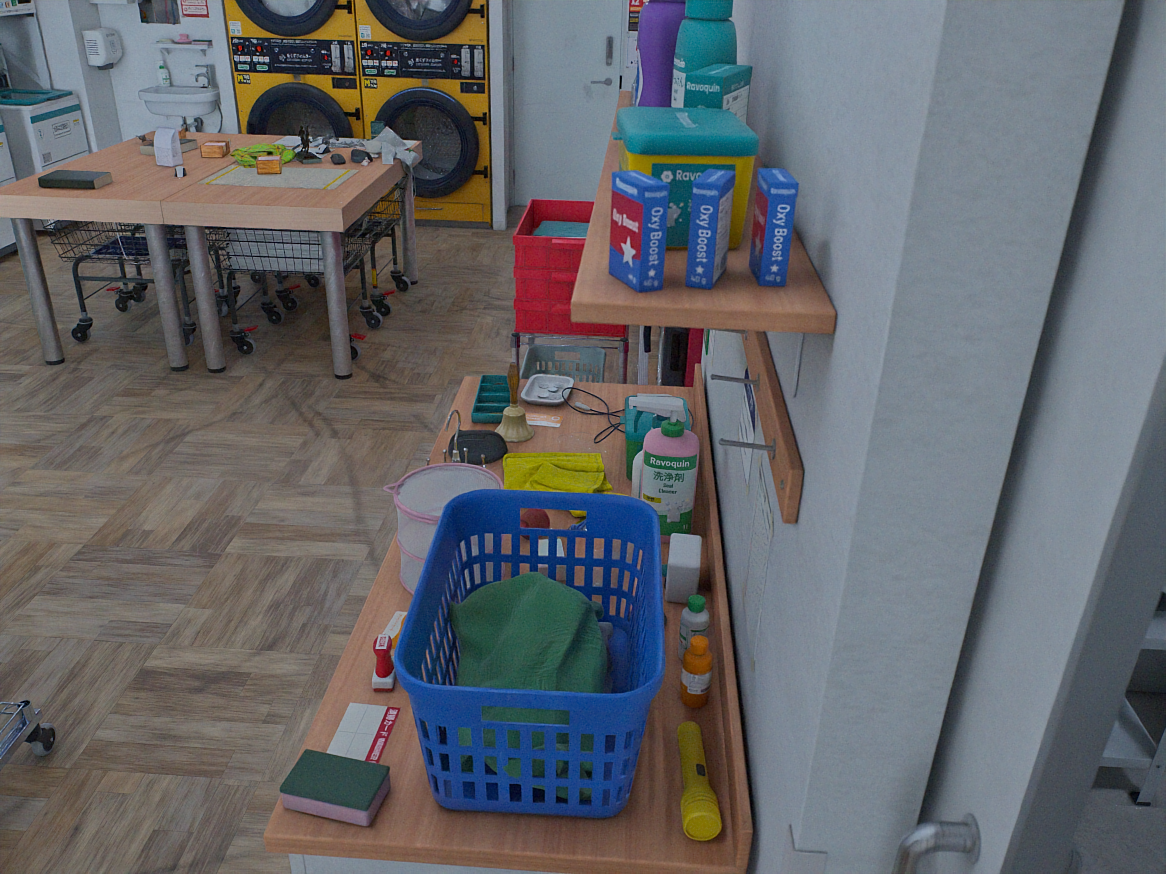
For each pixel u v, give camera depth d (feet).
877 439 2.218
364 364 14.709
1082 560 1.929
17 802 7.191
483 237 21.143
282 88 20.450
